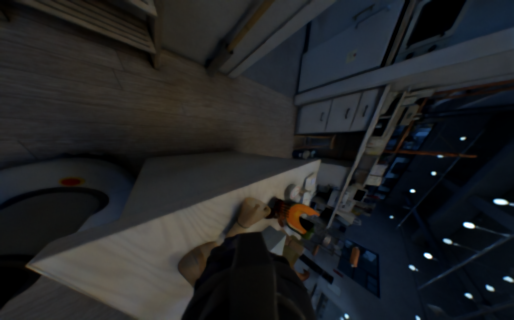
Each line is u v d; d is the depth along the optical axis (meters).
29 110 0.402
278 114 1.332
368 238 4.435
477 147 3.997
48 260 0.088
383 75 0.878
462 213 3.221
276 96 1.215
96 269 0.109
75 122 0.470
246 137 1.115
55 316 0.611
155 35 0.384
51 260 0.089
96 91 0.480
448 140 4.698
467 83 0.914
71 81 0.437
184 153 0.785
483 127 4.123
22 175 0.316
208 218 0.182
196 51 0.591
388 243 4.221
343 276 3.206
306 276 0.625
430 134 4.956
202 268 0.159
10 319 0.516
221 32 0.486
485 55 0.615
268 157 0.660
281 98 1.279
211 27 0.465
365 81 0.955
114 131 0.547
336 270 3.353
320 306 2.621
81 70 0.443
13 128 0.394
